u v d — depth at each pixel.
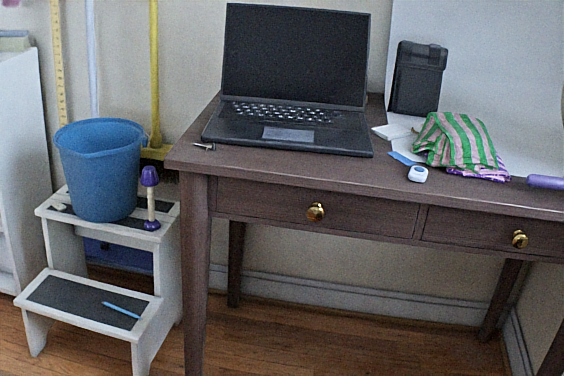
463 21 1.137
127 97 1.538
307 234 1.550
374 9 1.218
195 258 1.041
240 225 1.512
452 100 1.193
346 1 1.232
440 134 0.936
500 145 0.991
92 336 1.537
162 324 1.434
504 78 1.157
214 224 1.635
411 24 1.186
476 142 0.867
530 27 1.080
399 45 1.077
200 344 1.148
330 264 1.570
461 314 1.482
